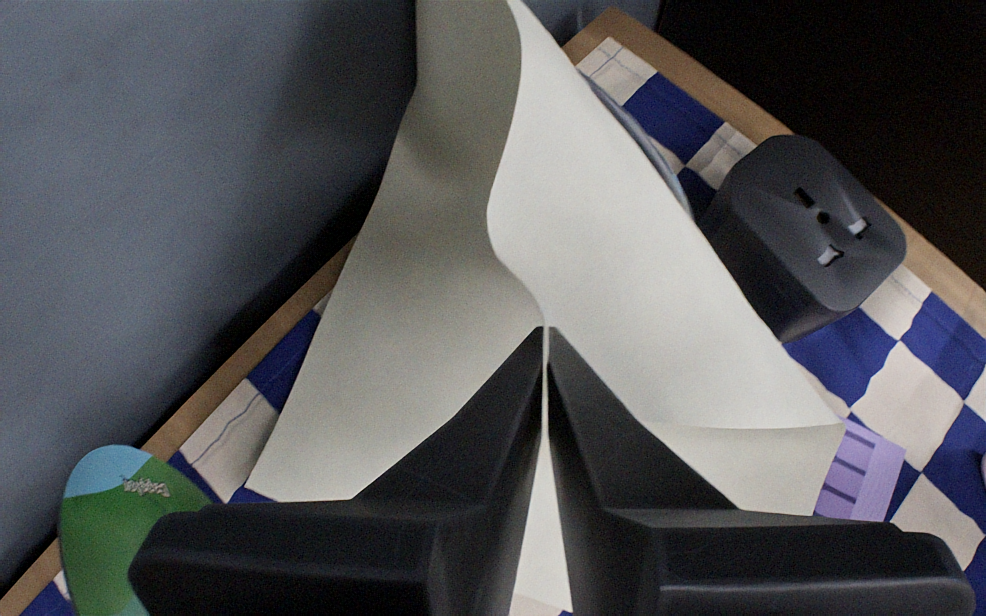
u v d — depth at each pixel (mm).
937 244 395
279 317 269
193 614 54
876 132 370
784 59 384
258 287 285
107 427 259
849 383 253
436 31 188
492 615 83
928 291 264
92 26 137
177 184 200
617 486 75
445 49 191
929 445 244
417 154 278
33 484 239
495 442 85
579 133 129
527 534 238
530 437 103
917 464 242
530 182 128
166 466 212
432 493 75
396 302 267
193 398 260
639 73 302
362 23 216
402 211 281
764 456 239
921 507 237
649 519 58
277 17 183
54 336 197
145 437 291
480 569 72
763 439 239
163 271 223
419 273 271
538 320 264
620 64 303
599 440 85
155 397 276
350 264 273
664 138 290
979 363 254
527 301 266
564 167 130
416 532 51
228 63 181
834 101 378
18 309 176
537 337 119
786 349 259
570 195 133
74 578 129
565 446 96
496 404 95
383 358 260
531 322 264
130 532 164
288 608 51
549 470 244
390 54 241
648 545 51
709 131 291
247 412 257
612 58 305
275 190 245
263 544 50
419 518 54
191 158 197
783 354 184
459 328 263
